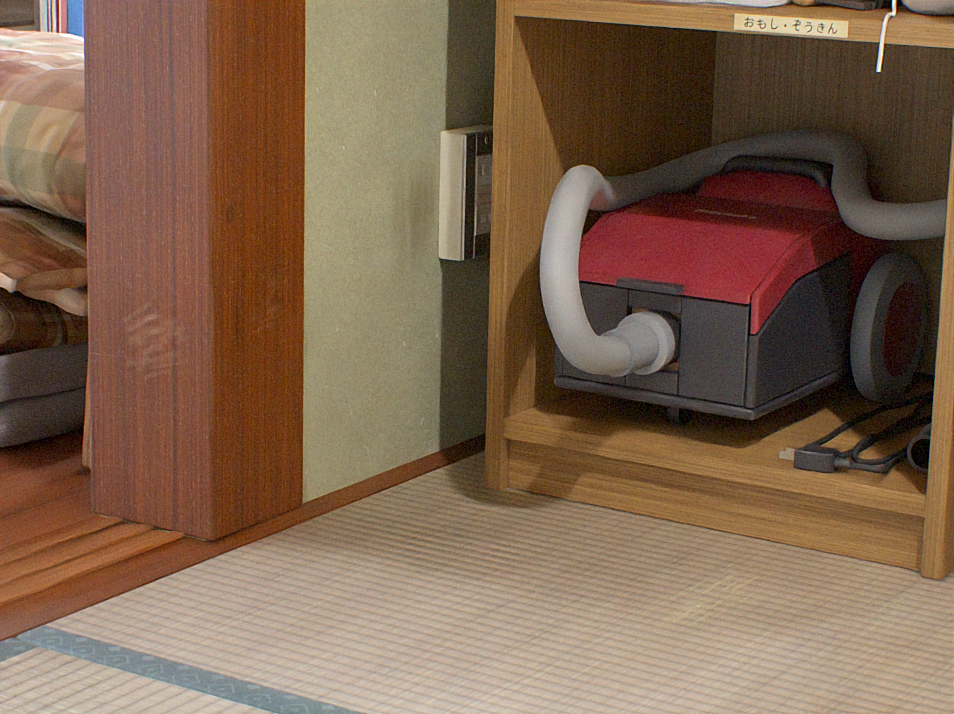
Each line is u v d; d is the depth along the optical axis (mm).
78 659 1635
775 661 1663
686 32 2247
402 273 2101
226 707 1553
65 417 2190
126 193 1885
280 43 1885
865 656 1677
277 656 1650
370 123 2024
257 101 1870
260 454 1943
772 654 1677
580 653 1670
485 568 1855
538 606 1768
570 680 1617
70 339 2202
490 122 2192
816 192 2107
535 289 2071
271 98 1886
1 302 2132
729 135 2315
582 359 1866
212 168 1834
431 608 1758
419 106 2085
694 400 1971
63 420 2188
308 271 1977
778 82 2275
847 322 2085
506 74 1987
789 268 1960
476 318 2221
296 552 1885
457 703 1570
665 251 2005
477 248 2150
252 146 1873
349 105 1993
